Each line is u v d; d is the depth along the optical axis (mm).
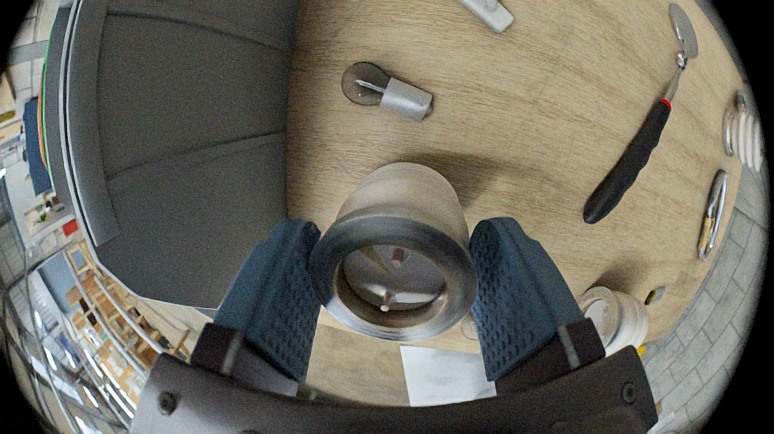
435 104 111
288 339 52
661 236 94
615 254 114
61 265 3738
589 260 121
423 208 76
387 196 79
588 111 89
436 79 106
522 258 53
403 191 78
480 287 74
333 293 72
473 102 106
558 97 92
